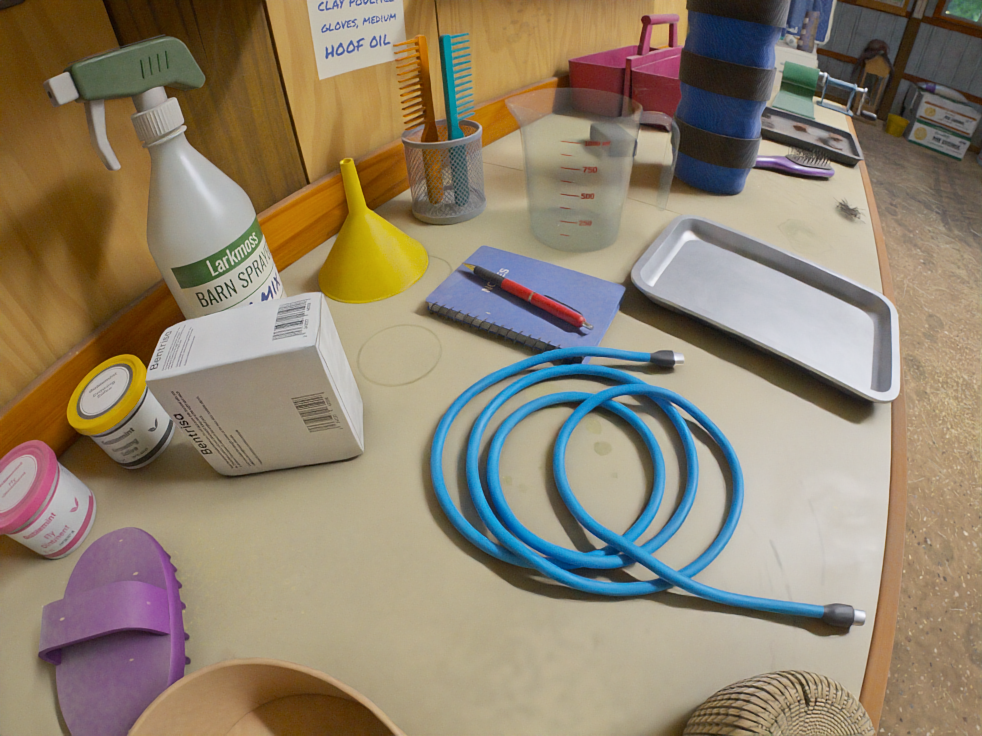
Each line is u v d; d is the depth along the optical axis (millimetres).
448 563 253
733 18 381
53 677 186
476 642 220
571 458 297
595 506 272
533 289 400
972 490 1006
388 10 433
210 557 254
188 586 239
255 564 252
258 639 219
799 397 315
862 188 598
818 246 465
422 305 412
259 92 365
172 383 222
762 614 212
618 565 235
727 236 450
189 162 248
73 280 290
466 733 186
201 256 269
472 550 258
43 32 194
